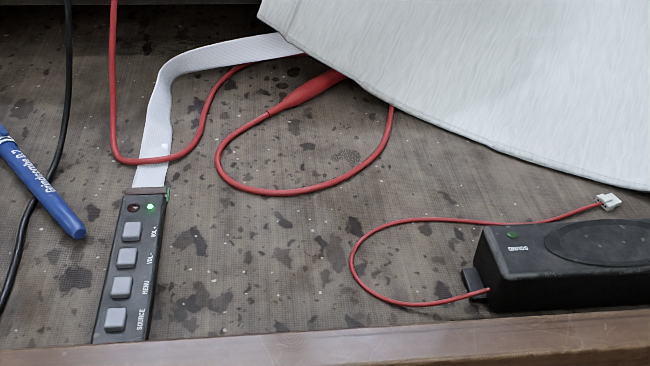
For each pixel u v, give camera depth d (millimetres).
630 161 387
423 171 379
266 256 320
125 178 362
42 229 328
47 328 281
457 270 318
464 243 333
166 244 323
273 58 440
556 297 291
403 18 402
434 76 420
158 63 463
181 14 527
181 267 312
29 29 495
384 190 364
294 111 423
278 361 221
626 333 237
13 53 465
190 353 222
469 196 363
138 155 379
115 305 281
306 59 478
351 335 230
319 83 431
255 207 348
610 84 411
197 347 224
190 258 317
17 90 428
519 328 236
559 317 241
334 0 396
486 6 407
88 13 521
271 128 406
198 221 337
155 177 359
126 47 480
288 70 464
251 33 506
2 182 355
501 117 410
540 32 418
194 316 289
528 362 231
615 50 421
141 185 353
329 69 468
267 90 441
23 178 345
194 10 534
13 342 274
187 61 437
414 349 227
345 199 356
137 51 476
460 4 404
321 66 471
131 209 328
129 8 532
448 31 411
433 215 349
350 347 226
